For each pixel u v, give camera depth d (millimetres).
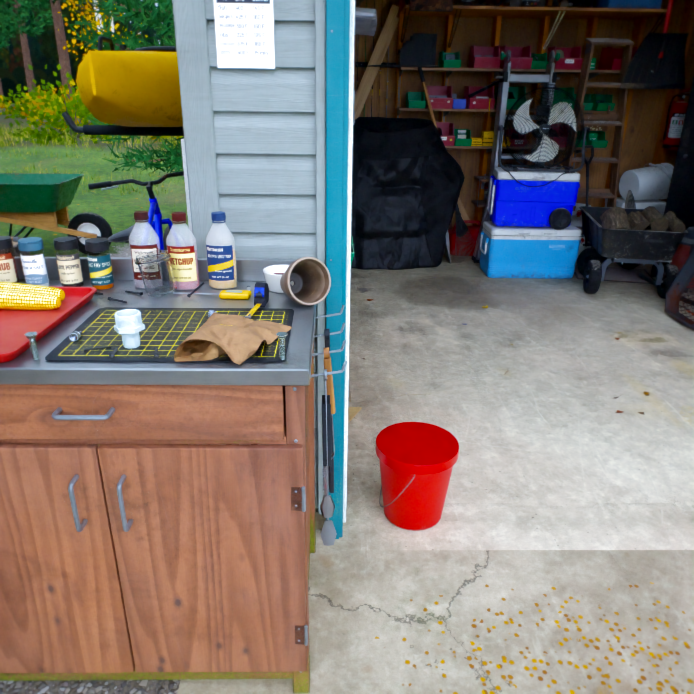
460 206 5737
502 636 1653
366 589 1804
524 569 1888
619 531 2059
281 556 1295
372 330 3781
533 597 1783
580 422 2745
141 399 1142
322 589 1802
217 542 1278
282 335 1106
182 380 1106
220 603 1345
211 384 1110
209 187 1572
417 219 4911
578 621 1704
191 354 1147
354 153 4800
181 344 1130
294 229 1630
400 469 1923
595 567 1900
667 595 1797
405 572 1870
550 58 4747
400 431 2089
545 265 4850
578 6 4815
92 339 1212
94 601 1336
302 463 1205
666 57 4689
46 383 1104
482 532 2046
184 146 1586
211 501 1236
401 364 3310
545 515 2133
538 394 2998
